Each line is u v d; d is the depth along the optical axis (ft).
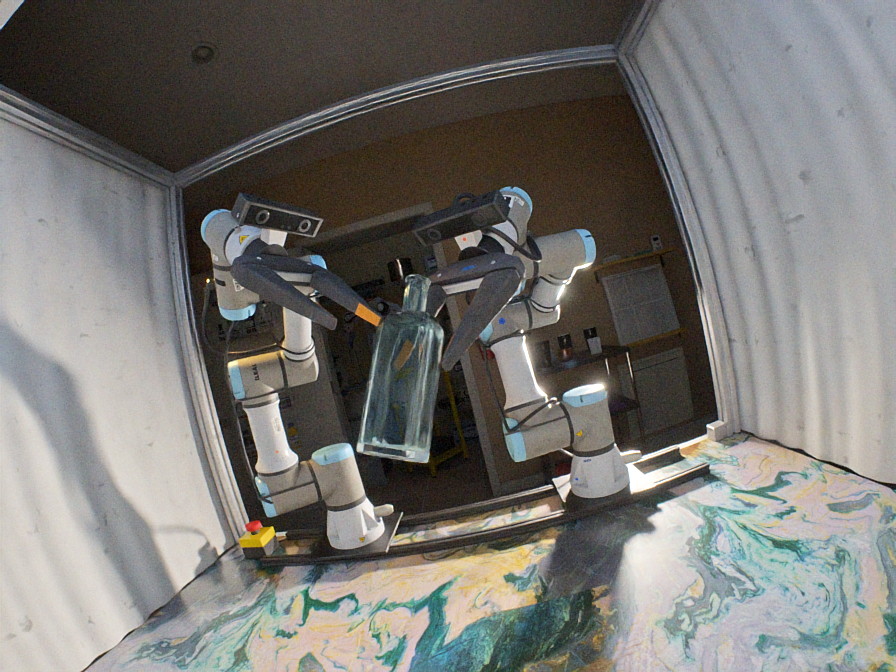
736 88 1.689
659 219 8.418
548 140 8.582
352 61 6.226
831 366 1.498
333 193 8.753
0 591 0.660
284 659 1.334
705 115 2.108
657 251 7.755
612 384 8.050
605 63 2.735
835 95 1.000
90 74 3.984
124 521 1.766
